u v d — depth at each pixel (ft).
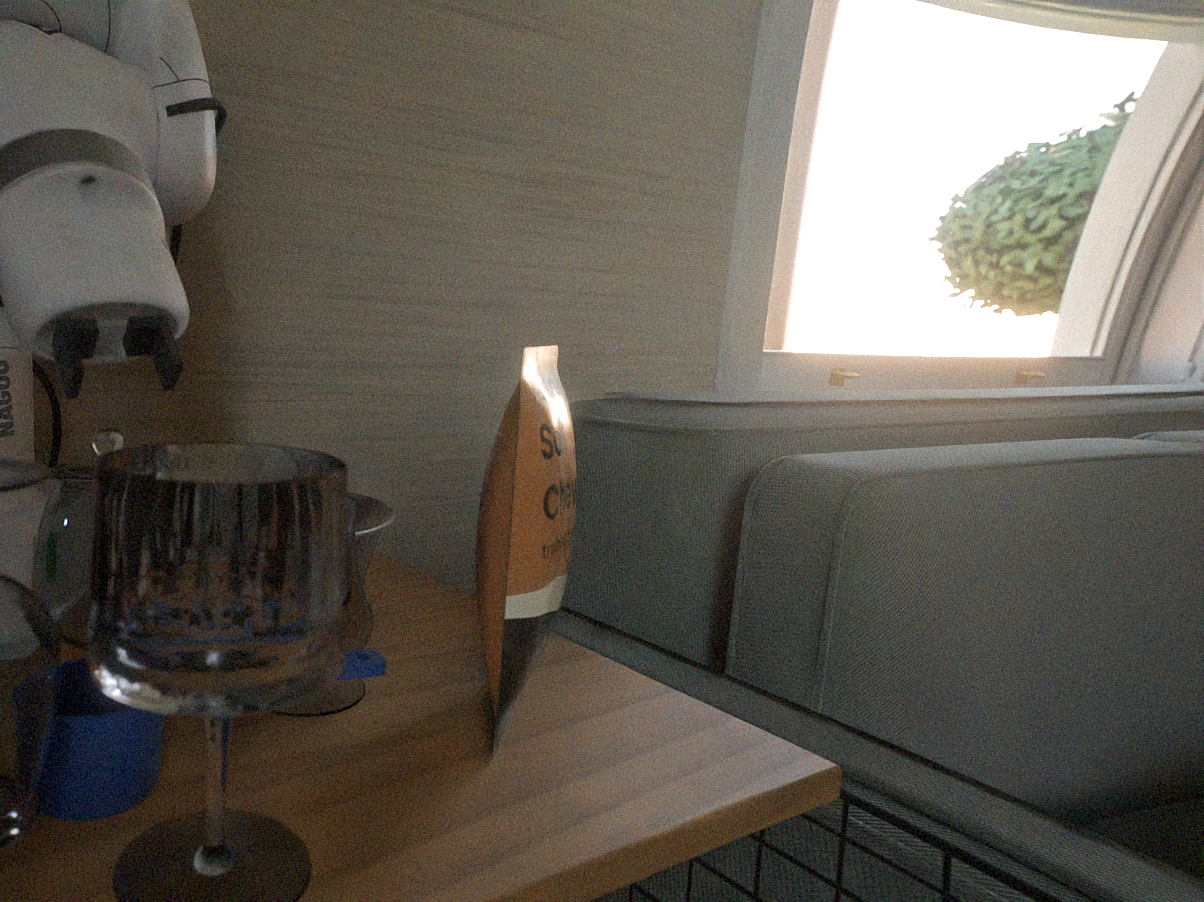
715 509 2.475
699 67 3.422
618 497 2.564
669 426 2.457
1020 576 2.403
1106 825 2.658
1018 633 2.430
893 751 1.829
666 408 2.595
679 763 1.316
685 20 3.340
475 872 1.030
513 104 2.984
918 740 2.265
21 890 0.966
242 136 2.500
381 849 1.065
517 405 1.225
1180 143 5.933
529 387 1.242
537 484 1.262
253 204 2.550
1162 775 2.937
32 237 1.109
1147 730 2.848
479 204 2.979
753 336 3.787
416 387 2.966
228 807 1.141
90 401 2.394
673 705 1.521
